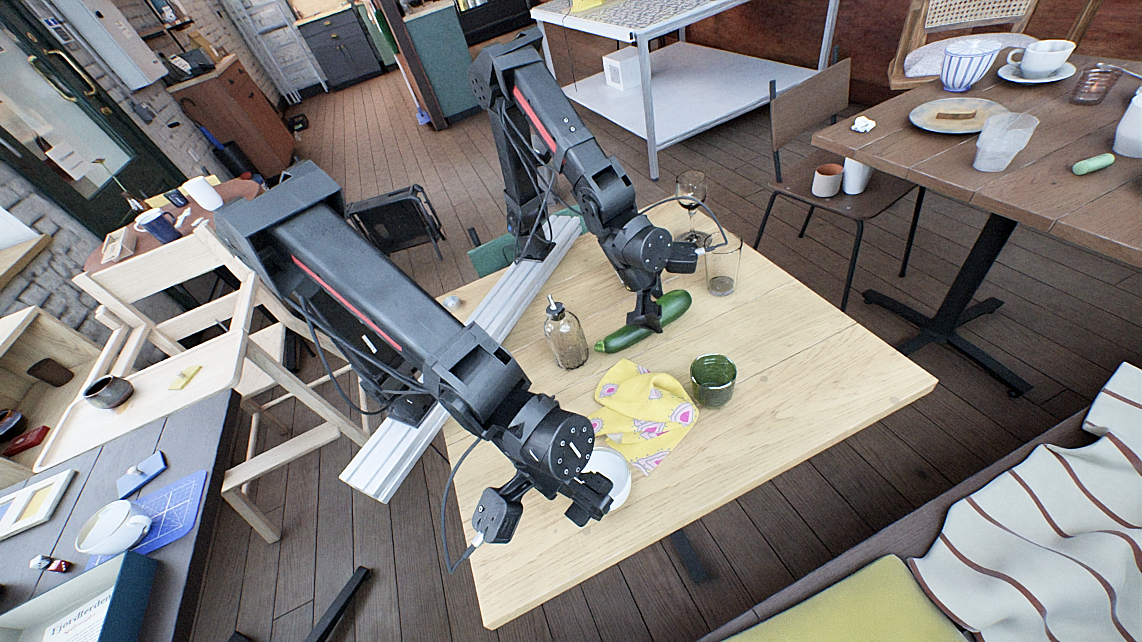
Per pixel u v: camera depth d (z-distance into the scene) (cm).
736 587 112.0
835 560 75.1
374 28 627.1
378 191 349.9
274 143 412.6
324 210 36.6
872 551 74.8
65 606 65.2
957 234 178.9
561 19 269.4
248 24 603.8
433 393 41.2
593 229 62.0
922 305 158.8
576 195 62.2
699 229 95.6
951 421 128.5
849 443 130.6
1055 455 77.5
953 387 135.3
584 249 100.1
